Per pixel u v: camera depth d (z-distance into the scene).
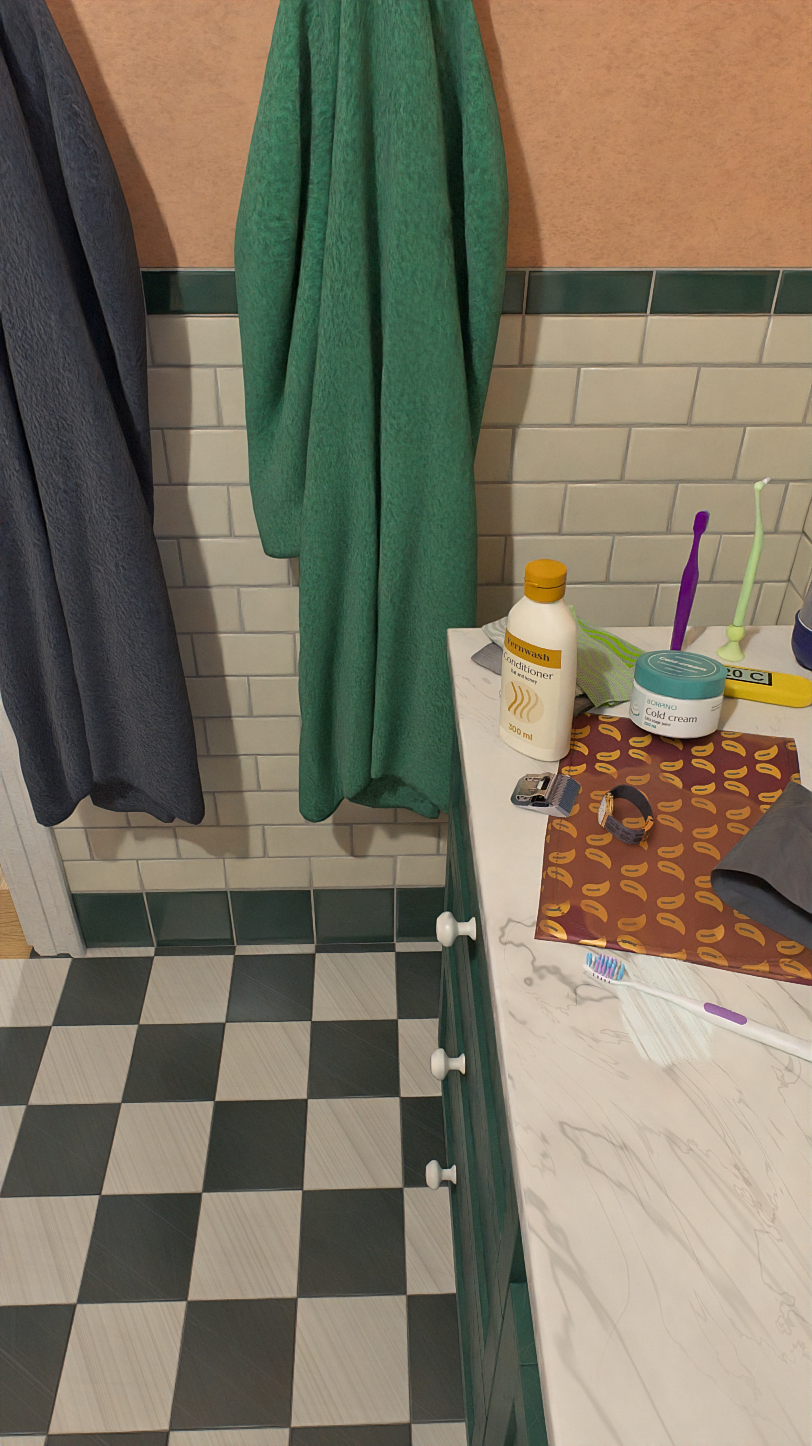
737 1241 0.562
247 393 1.107
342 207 0.948
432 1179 1.197
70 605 1.207
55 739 1.383
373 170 0.962
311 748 1.359
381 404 1.073
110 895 1.745
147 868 1.707
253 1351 1.283
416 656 1.285
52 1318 1.313
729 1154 0.605
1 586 1.191
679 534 1.352
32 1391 1.244
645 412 1.245
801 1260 0.554
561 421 1.250
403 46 0.879
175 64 1.020
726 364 1.214
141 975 1.780
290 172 0.930
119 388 1.152
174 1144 1.516
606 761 0.918
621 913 0.763
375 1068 1.627
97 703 1.306
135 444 1.170
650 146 1.077
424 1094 1.588
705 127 1.067
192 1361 1.272
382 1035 1.679
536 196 1.103
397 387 1.056
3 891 1.944
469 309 1.056
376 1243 1.395
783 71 1.039
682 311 1.170
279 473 1.123
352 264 0.979
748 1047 0.667
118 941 1.818
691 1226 0.569
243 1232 1.407
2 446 1.087
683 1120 0.623
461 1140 1.124
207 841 1.672
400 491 1.128
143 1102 1.577
